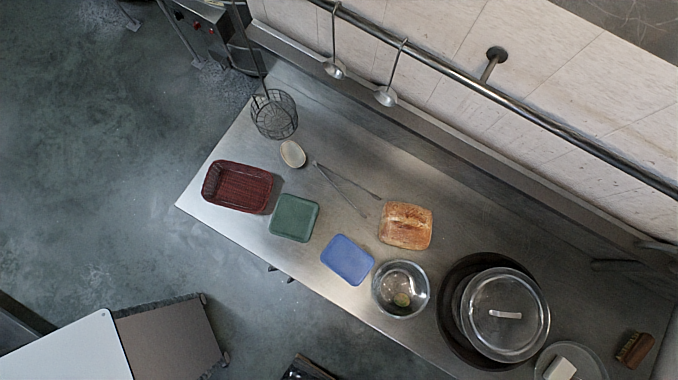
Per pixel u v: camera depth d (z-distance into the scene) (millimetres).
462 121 1058
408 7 772
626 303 1297
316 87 1299
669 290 1226
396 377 1909
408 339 1238
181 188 2082
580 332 1268
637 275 1257
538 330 1118
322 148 1377
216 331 1920
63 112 2152
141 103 2186
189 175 2101
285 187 1337
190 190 1319
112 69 2227
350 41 1001
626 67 624
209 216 1301
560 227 1246
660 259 1018
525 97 825
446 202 1351
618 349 1261
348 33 973
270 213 1313
